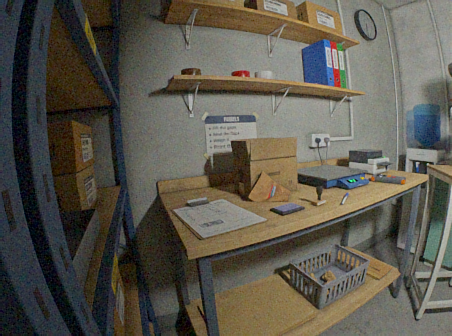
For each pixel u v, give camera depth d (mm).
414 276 1206
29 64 93
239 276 1363
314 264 1366
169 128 1090
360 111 1650
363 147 1709
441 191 1305
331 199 828
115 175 1011
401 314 1050
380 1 1654
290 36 1249
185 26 1043
